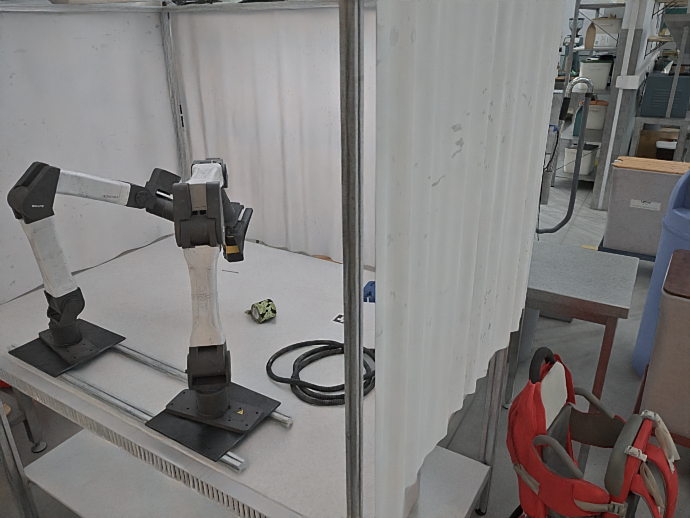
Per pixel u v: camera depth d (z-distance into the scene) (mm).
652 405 2010
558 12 1202
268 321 1518
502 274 1268
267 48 1751
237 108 1911
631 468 1253
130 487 1708
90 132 1770
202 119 2026
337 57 1623
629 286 1738
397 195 683
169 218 1451
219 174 1240
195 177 1132
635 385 2526
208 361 1068
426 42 672
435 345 947
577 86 5566
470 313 1078
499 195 1089
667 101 4519
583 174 5515
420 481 1717
